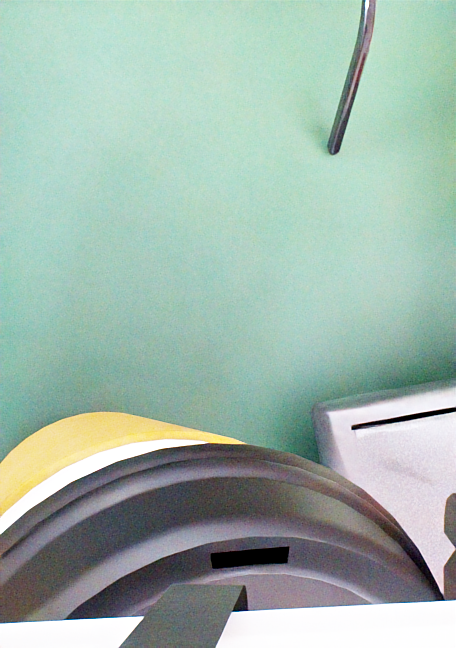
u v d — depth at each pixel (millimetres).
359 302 203
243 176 192
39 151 178
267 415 198
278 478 93
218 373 193
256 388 196
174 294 189
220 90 189
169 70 185
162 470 90
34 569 83
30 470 117
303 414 200
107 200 183
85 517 87
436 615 54
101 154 182
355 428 181
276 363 197
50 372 182
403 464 182
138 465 91
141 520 83
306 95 195
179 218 188
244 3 189
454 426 184
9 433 180
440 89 205
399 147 203
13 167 176
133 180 184
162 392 190
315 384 201
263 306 195
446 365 211
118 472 91
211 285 191
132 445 111
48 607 77
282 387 198
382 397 183
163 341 189
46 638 52
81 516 87
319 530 84
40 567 83
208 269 191
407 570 88
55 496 90
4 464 153
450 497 105
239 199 192
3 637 52
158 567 79
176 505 85
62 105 179
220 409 194
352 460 180
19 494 109
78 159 180
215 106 189
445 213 208
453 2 204
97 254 183
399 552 90
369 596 86
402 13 201
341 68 197
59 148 179
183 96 186
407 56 202
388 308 205
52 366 182
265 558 154
